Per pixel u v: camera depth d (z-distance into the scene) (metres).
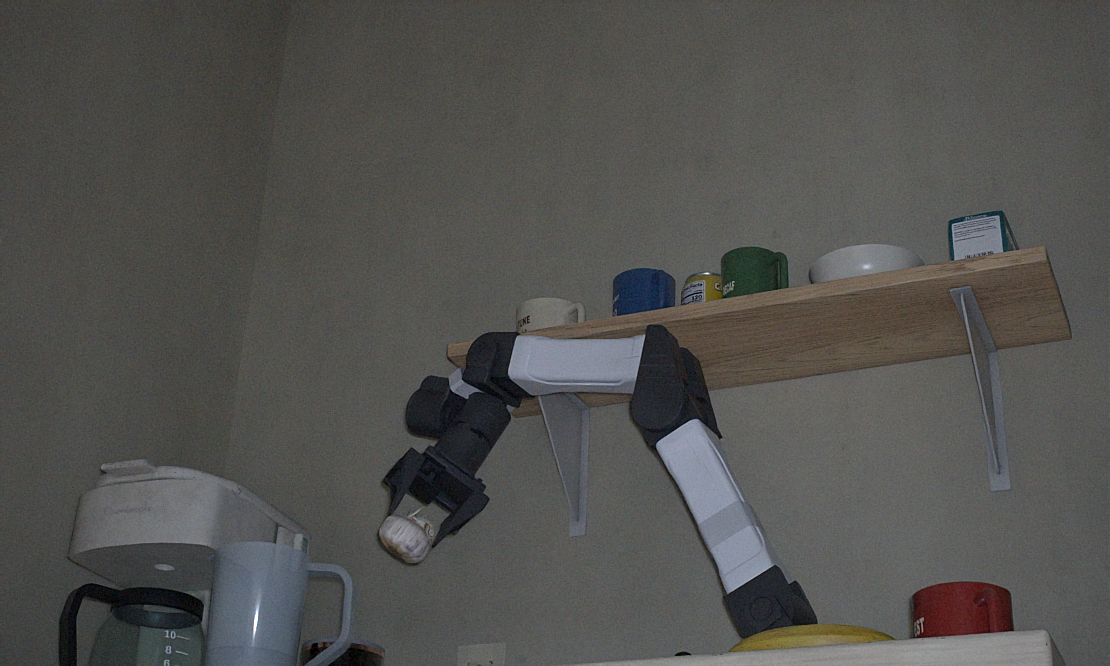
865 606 1.832
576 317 2.055
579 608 1.984
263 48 2.611
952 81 2.098
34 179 2.034
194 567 1.830
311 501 2.232
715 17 2.316
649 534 1.989
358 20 2.632
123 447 2.116
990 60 2.088
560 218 2.271
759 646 1.285
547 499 2.073
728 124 2.220
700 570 1.938
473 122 2.423
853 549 1.869
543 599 2.011
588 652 1.952
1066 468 1.806
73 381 2.043
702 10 2.332
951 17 2.143
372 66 2.570
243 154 2.504
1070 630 1.725
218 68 2.476
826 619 1.845
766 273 1.943
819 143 2.142
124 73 2.247
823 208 2.094
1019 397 1.866
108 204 2.167
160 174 2.290
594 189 2.268
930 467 1.874
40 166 2.049
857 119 2.134
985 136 2.041
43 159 2.056
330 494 2.224
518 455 2.122
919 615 1.361
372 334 2.321
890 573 1.837
